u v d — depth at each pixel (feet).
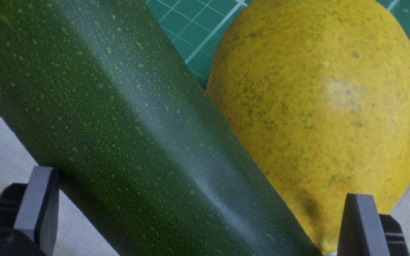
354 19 1.133
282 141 1.084
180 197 0.896
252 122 1.100
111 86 0.906
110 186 0.907
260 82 1.105
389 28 1.152
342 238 0.949
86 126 0.905
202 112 0.937
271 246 0.898
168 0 1.425
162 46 0.954
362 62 1.104
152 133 0.902
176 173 0.898
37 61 0.910
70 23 0.911
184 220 0.894
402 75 1.126
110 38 0.919
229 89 1.127
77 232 1.239
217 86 1.148
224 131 0.945
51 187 0.894
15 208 0.882
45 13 0.912
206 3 1.427
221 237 0.893
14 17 0.914
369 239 0.864
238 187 0.914
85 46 0.909
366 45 1.116
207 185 0.901
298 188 1.090
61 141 0.918
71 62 0.907
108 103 0.904
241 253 0.890
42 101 0.916
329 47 1.103
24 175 1.274
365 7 1.158
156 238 0.901
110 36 0.920
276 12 1.148
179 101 0.926
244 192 0.914
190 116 0.924
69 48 0.908
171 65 0.947
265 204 0.918
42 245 0.850
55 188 0.916
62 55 0.907
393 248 0.881
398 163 1.111
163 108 0.915
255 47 1.132
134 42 0.929
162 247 0.901
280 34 1.122
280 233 0.908
